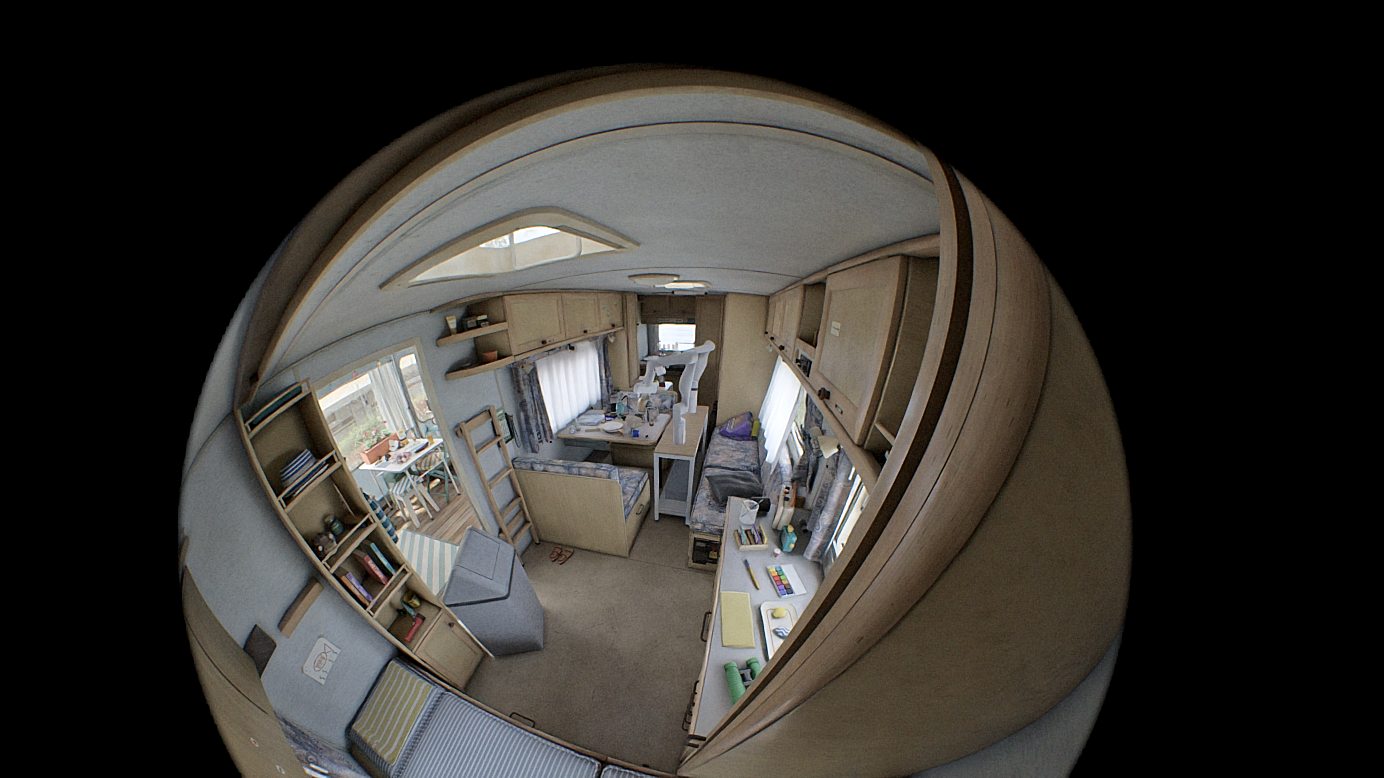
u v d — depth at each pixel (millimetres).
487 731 1002
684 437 2299
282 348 250
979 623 69
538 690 1578
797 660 177
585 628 1905
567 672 1673
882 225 193
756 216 312
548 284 1282
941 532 56
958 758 257
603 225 394
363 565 971
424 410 4902
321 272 74
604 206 293
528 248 595
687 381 1931
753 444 2875
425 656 1207
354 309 392
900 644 87
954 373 63
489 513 1944
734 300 2327
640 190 239
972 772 217
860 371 468
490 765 897
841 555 144
